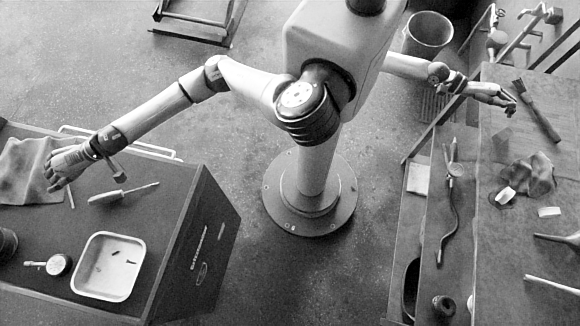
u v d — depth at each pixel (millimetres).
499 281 852
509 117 951
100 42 2245
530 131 1016
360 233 1789
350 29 602
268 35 2289
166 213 931
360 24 607
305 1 629
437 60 2230
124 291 851
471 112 1999
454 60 2232
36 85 2109
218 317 1625
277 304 1651
